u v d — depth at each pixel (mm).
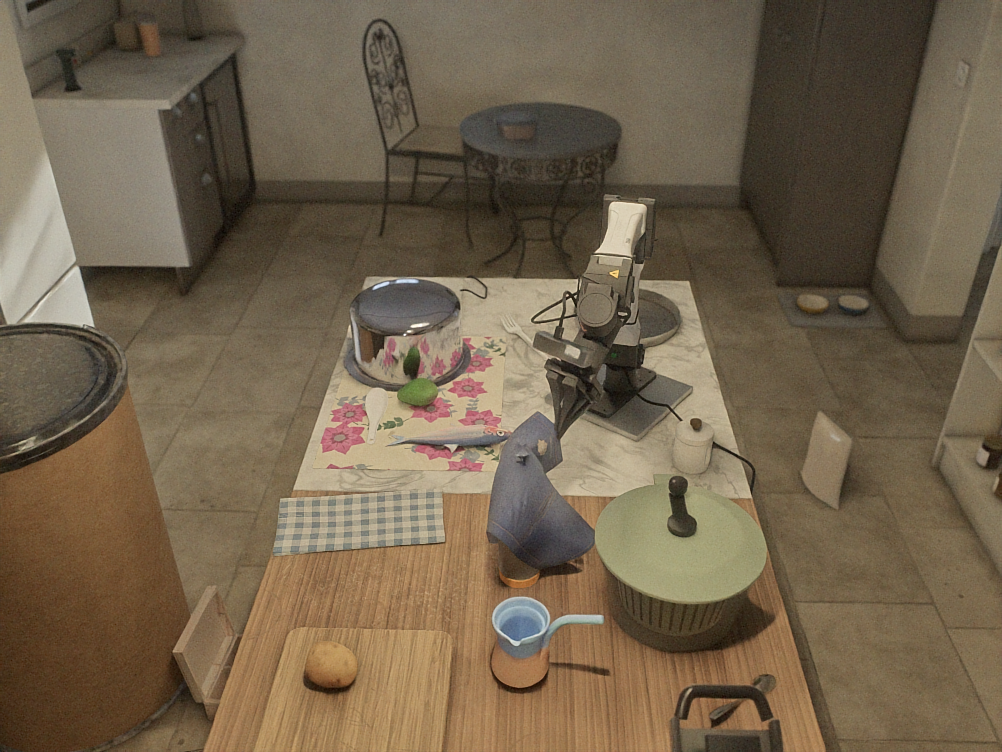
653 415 1859
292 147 5006
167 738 2280
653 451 1781
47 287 2808
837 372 3701
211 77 4333
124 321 4041
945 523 2948
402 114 4891
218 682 2354
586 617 1239
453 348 1982
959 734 2290
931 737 2283
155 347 3856
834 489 2982
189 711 2347
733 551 1327
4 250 2572
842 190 4058
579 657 1363
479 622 1419
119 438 2005
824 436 2954
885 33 3692
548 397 1912
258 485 3103
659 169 5016
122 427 2017
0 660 2035
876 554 2829
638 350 1829
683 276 4412
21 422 1870
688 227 4894
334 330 3976
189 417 3433
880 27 3680
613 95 4804
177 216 4025
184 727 2307
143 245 4106
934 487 3098
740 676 1333
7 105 2571
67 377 2011
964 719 2327
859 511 2996
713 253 4627
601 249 1491
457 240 4753
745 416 3445
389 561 1530
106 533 2017
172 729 2302
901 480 3130
